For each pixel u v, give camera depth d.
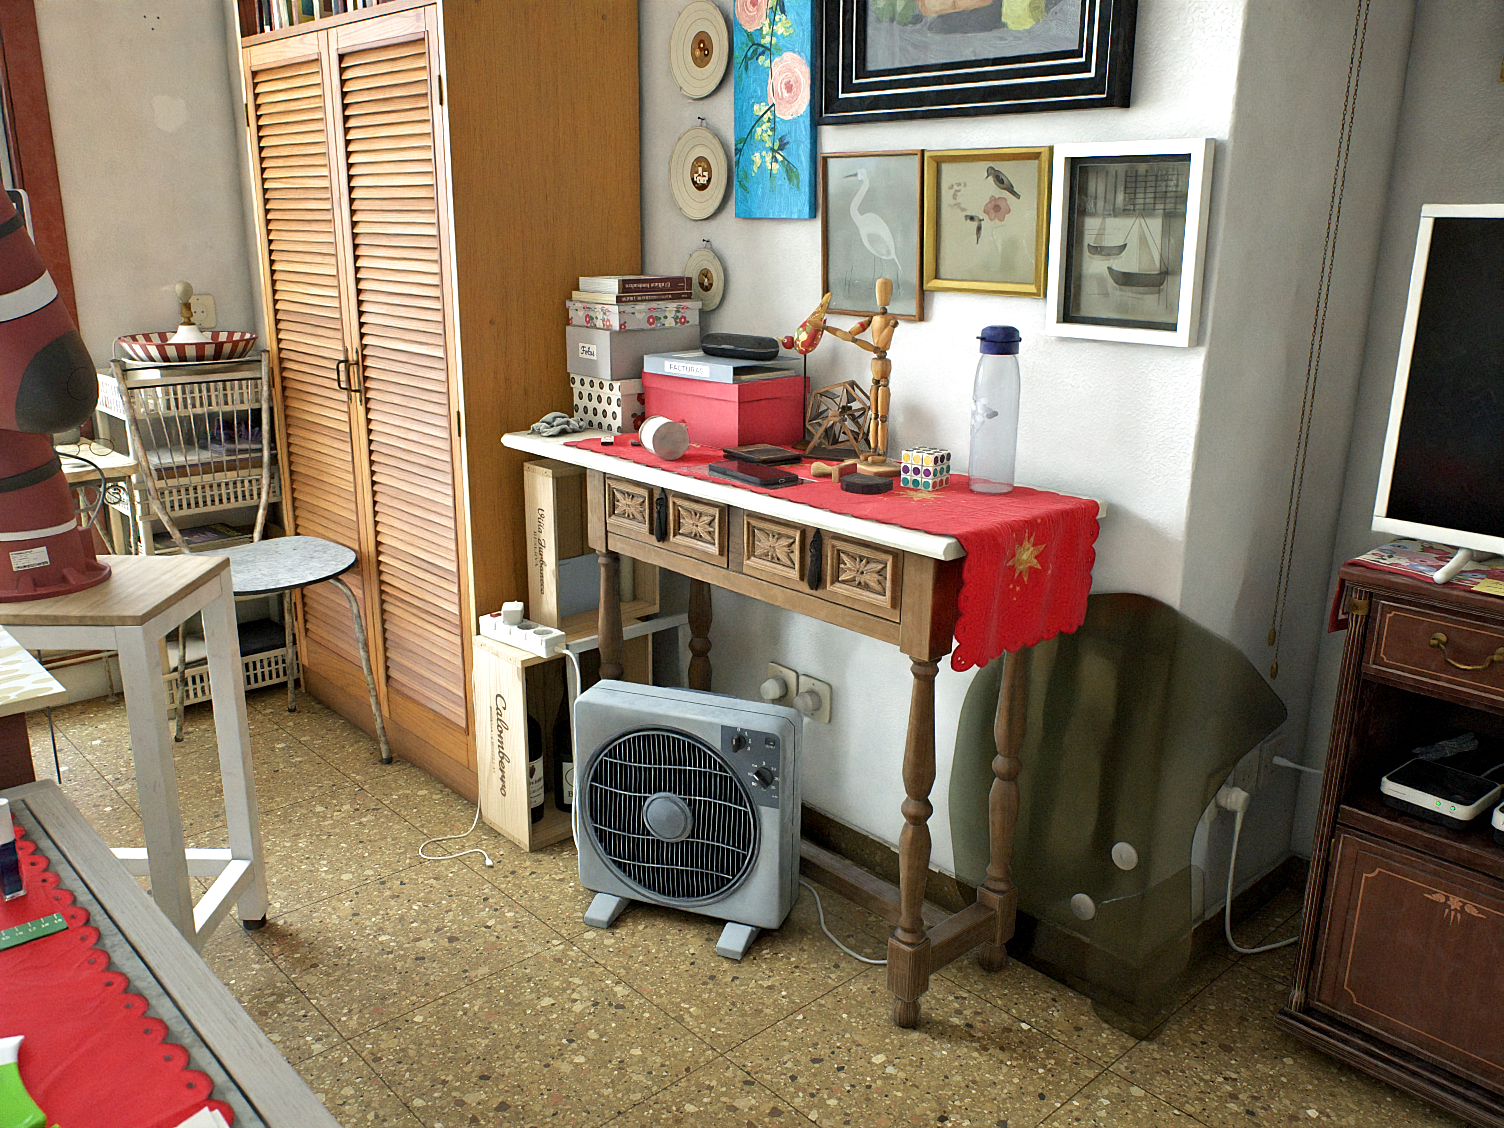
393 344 2.464
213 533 3.090
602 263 2.434
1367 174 1.886
